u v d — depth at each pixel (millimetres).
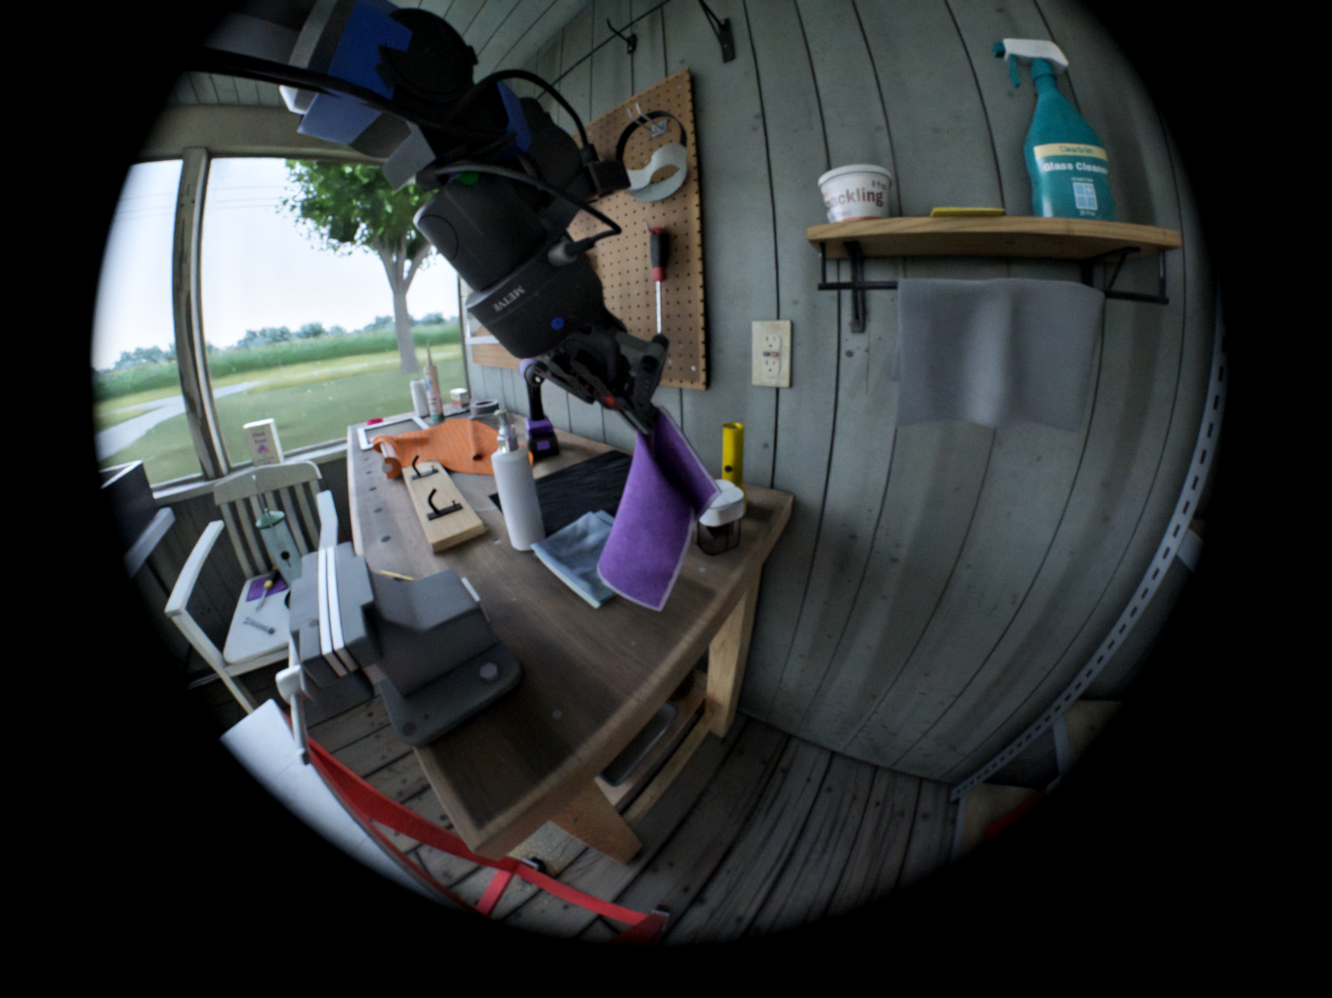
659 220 582
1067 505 239
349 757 337
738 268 528
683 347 597
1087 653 167
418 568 331
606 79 626
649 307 632
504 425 380
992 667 289
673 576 259
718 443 612
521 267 141
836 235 309
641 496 260
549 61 750
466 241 129
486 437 852
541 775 125
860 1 276
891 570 424
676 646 253
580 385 223
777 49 387
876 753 425
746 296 528
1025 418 216
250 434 644
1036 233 177
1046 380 198
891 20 263
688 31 471
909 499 402
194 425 465
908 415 297
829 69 351
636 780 392
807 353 480
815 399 483
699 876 233
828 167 401
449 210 118
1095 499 208
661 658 240
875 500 437
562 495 555
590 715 180
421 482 540
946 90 259
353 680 124
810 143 407
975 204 285
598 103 655
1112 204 127
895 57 285
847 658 481
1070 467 238
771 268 492
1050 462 260
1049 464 261
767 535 419
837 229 307
